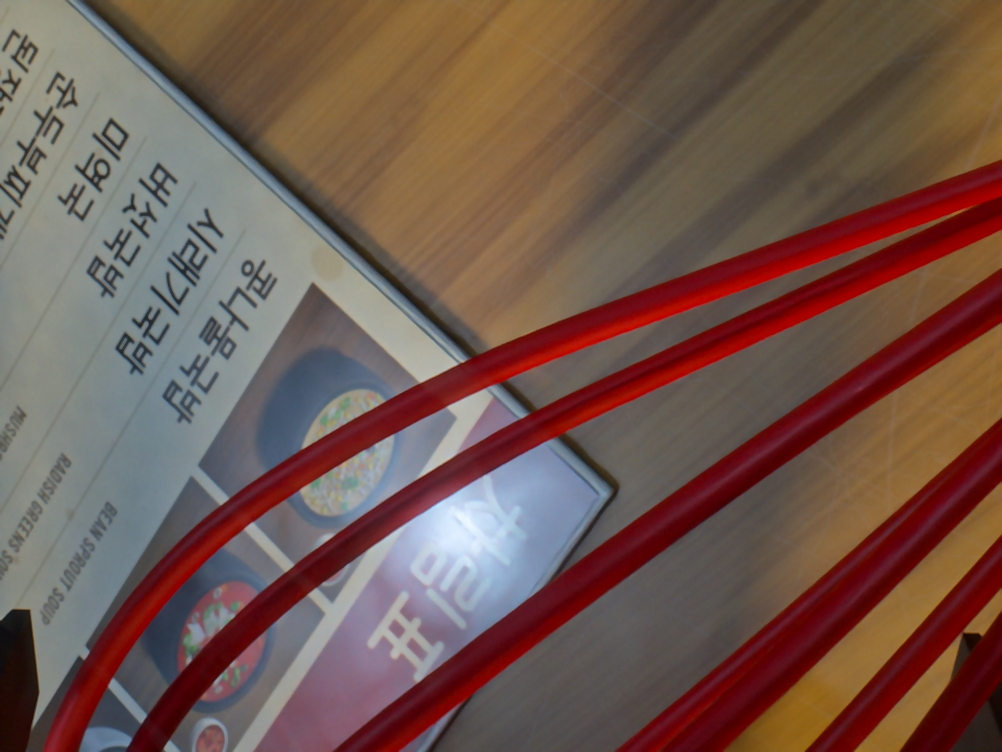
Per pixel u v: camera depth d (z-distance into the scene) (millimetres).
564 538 358
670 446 351
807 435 118
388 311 375
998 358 323
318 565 146
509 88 365
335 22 383
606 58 355
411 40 375
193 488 398
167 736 144
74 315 411
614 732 358
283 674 388
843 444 336
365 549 146
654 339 352
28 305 417
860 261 144
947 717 122
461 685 112
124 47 404
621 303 138
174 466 400
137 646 405
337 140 383
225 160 392
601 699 359
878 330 332
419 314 373
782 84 339
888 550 117
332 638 382
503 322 367
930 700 330
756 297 343
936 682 329
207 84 398
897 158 330
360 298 378
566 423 146
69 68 410
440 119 372
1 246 421
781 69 339
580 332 138
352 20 381
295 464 139
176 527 400
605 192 356
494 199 367
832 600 116
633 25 353
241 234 391
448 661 113
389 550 376
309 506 384
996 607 324
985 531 324
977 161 324
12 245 419
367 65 380
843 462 336
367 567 378
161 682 403
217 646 145
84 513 411
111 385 407
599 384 146
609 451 357
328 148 384
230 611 394
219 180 393
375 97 379
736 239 344
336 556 146
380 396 376
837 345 336
